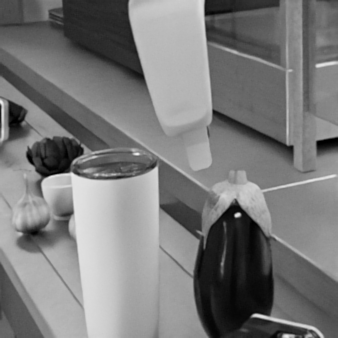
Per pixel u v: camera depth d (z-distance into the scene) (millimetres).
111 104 1733
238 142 1437
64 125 1940
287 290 1065
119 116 1641
